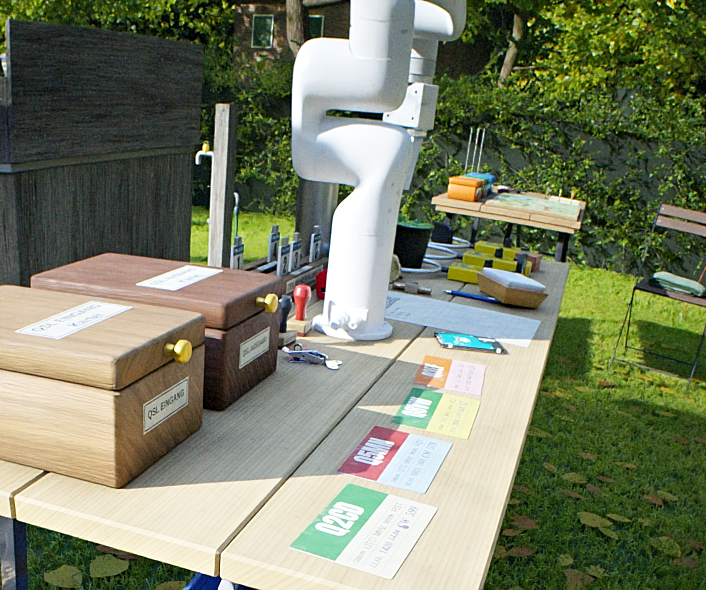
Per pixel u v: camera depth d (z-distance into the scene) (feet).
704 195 18.613
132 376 2.173
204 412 2.855
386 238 3.571
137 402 2.244
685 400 11.259
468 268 5.193
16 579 3.147
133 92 9.372
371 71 3.055
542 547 7.210
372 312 3.765
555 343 13.183
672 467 9.010
